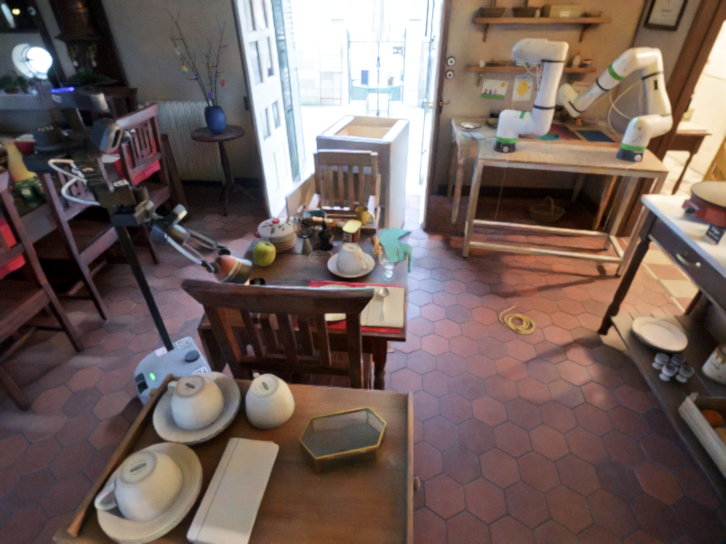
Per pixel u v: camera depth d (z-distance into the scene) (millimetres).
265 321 1083
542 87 2349
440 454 1738
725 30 4065
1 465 1710
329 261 1612
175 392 902
